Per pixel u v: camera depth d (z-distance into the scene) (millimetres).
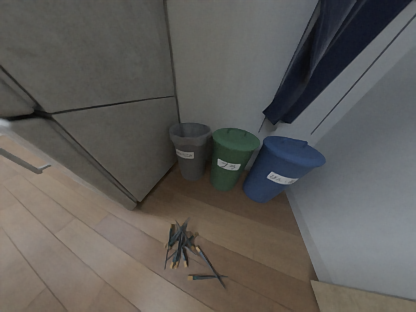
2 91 148
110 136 322
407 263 202
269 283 344
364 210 289
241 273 363
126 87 328
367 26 264
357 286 261
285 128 534
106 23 239
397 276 209
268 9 314
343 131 404
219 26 376
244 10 332
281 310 298
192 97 602
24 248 379
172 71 543
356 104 377
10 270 329
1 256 355
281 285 341
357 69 327
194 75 520
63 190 603
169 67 489
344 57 315
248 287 336
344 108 401
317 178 470
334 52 319
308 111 452
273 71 409
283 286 339
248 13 333
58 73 194
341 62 324
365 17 260
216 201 603
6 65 145
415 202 212
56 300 290
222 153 440
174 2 372
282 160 365
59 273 335
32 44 160
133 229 462
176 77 557
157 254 397
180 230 436
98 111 275
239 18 347
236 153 405
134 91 358
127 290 318
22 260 352
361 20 266
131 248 406
